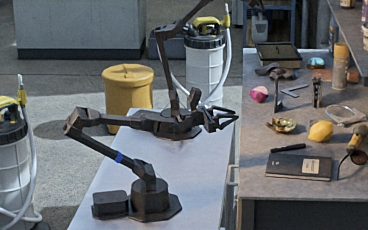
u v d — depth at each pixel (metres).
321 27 5.655
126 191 2.479
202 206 2.371
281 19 7.088
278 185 2.251
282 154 2.427
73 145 4.648
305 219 2.247
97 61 6.332
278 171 2.307
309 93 3.025
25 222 3.525
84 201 2.415
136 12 6.167
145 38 6.659
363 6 2.387
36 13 6.253
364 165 2.369
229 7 8.170
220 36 4.756
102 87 5.688
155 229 2.239
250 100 2.958
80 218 2.308
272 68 3.262
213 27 4.878
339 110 2.838
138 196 2.303
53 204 3.911
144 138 2.902
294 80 3.184
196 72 4.789
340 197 2.166
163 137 2.886
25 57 6.435
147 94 4.756
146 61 6.303
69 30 6.285
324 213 2.232
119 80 4.644
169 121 2.255
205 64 4.752
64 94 5.554
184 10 8.062
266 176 2.307
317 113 2.812
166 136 2.895
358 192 2.192
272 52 3.449
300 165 2.345
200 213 2.328
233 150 3.191
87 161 4.420
